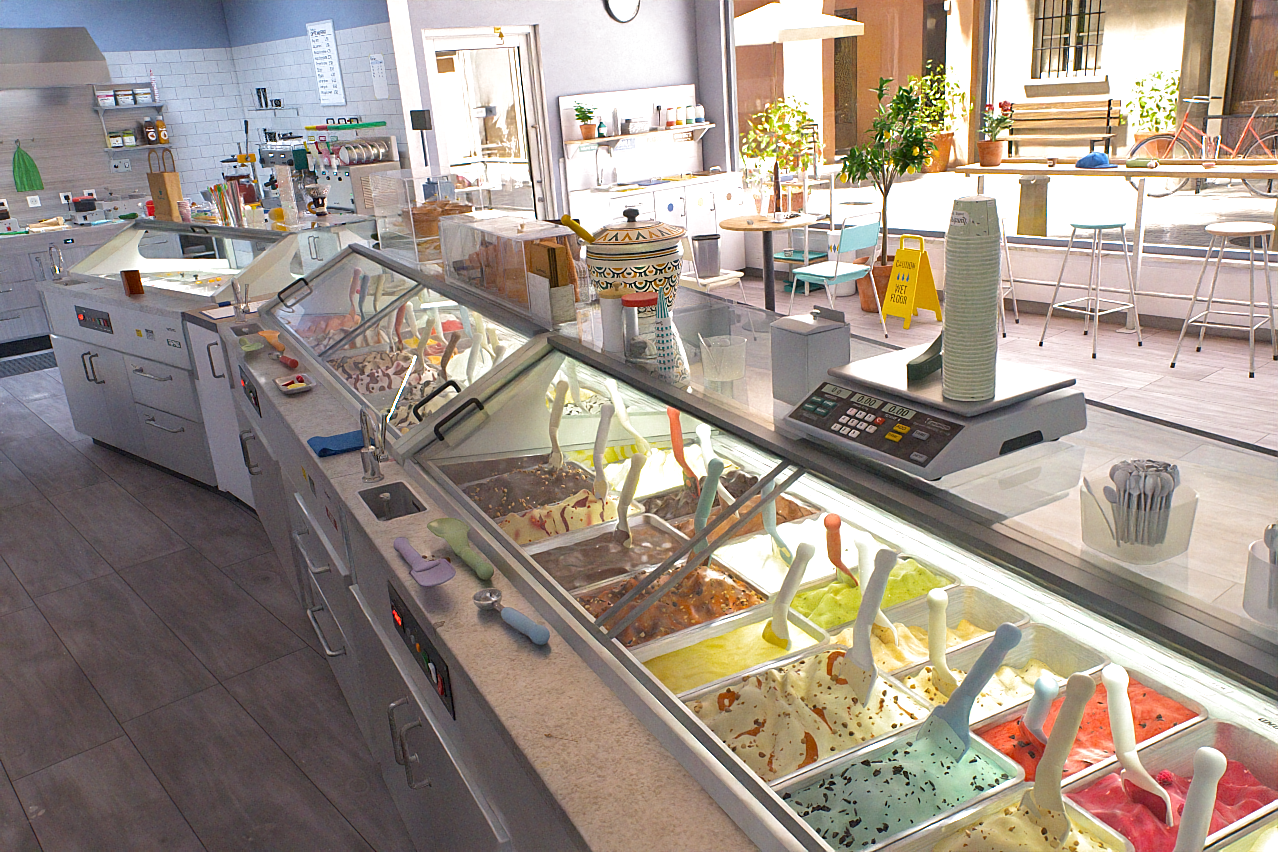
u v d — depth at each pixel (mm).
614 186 8501
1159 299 6580
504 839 1675
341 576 2644
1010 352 6379
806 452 1709
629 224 2607
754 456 2730
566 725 1474
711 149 9203
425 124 6981
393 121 7574
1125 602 1190
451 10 7510
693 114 8867
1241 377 5610
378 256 4041
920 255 7001
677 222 8530
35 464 5722
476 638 1722
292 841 2691
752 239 9101
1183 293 6462
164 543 4566
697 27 8954
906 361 1800
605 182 8637
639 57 8650
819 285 8646
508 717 1504
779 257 8446
